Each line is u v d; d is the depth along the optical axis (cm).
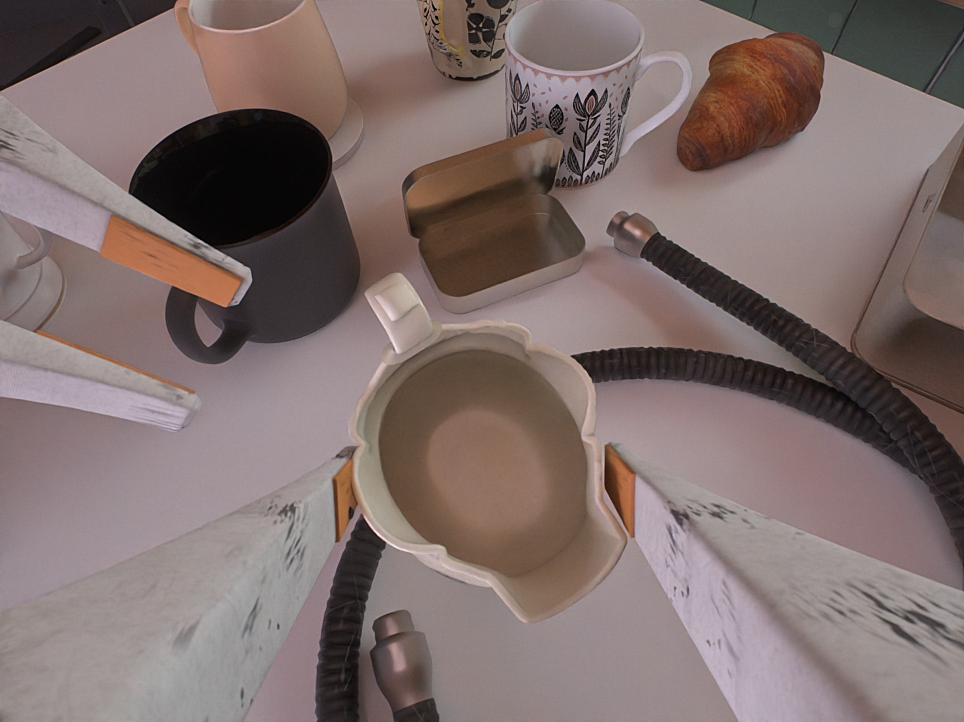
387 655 24.8
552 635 27.1
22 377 11.9
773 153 42.5
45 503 31.5
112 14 78.6
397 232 40.3
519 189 39.3
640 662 26.4
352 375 34.6
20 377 11.9
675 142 43.6
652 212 40.1
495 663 26.6
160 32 54.2
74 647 7.2
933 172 38.3
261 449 32.5
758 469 30.7
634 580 28.2
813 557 9.4
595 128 37.5
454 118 46.1
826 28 63.8
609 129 38.1
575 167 39.8
